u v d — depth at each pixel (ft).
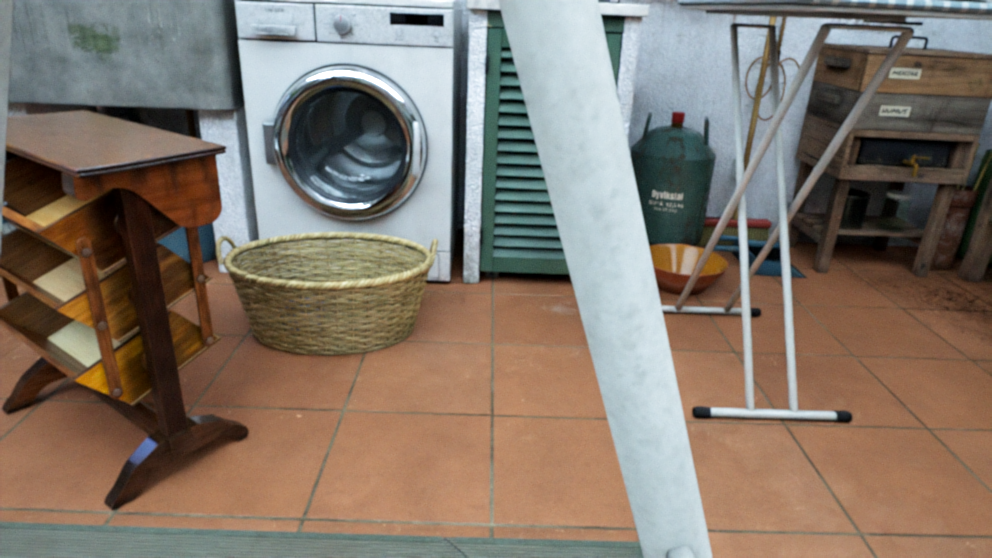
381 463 4.179
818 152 7.598
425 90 6.075
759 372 5.447
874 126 6.918
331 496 3.882
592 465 4.247
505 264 6.843
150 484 3.907
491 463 4.229
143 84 5.994
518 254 6.818
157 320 3.614
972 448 4.576
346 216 6.402
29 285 3.623
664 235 7.543
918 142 7.062
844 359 5.717
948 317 6.635
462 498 3.913
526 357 5.522
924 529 3.820
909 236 7.622
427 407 4.779
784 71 7.780
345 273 6.232
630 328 0.392
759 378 5.356
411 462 4.200
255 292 5.181
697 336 6.012
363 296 5.174
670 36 7.671
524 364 5.413
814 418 4.778
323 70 5.904
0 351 5.247
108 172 3.121
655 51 7.736
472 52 6.007
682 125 7.489
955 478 4.264
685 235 7.559
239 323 5.876
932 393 5.245
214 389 4.877
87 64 5.921
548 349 5.667
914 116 6.878
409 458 4.236
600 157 0.353
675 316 6.390
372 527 3.666
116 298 3.561
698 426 4.697
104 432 4.345
